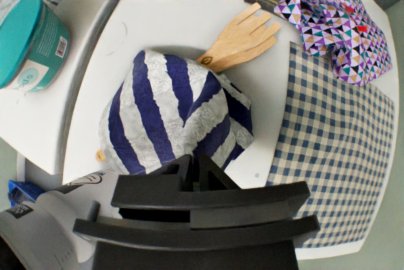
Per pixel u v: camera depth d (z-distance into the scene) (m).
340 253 0.260
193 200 0.069
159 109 0.188
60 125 0.232
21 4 0.119
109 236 0.056
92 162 0.236
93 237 0.055
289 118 0.247
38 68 0.171
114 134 0.182
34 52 0.147
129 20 0.237
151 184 0.075
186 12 0.241
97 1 0.228
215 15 0.243
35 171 1.154
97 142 0.236
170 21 0.240
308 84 0.249
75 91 0.251
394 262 0.172
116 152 0.188
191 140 0.129
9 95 0.217
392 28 0.329
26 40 0.122
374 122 0.259
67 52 0.226
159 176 0.078
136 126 0.182
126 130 0.181
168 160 0.214
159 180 0.077
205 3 0.242
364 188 0.259
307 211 0.251
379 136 0.261
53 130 0.226
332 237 0.255
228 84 0.213
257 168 0.247
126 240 0.055
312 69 0.250
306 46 0.230
